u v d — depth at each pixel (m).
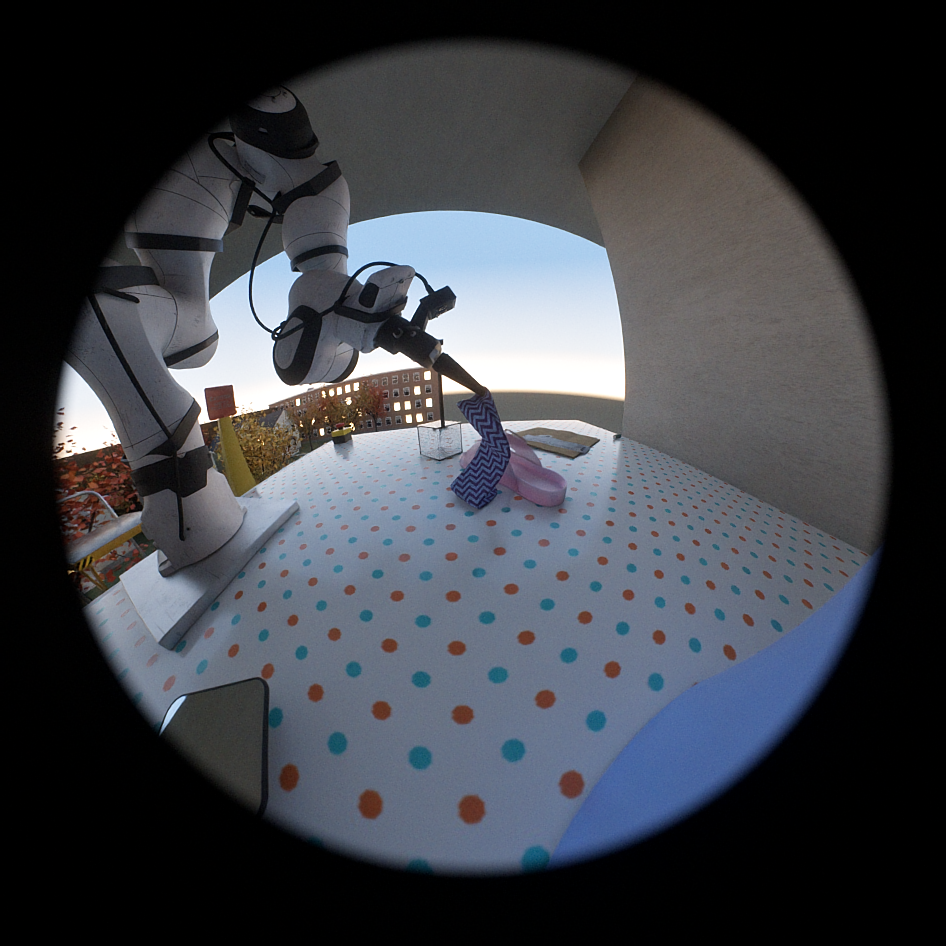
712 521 0.130
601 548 0.166
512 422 0.882
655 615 0.073
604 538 0.179
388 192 0.392
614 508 0.227
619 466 0.361
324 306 0.143
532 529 0.216
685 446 0.403
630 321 0.518
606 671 0.052
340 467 0.434
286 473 0.398
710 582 0.067
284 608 0.083
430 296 0.181
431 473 0.386
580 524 0.211
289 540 0.169
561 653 0.076
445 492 0.313
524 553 0.181
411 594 0.136
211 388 0.474
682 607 0.066
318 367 0.190
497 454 0.267
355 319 0.154
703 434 0.323
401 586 0.143
